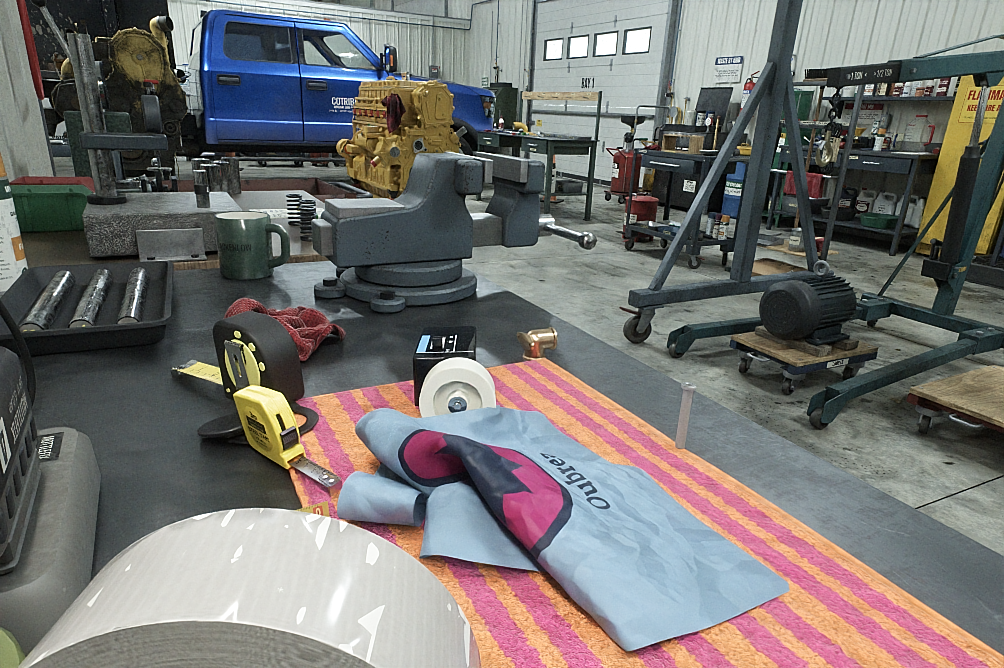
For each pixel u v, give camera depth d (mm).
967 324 3429
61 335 692
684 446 549
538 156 12464
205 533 200
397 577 204
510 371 695
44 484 390
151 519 439
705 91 8470
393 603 194
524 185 969
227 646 168
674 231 5606
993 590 410
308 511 429
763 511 469
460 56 14522
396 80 5982
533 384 665
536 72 12176
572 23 11005
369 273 935
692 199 8119
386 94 6179
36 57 1926
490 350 766
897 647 355
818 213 7042
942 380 2689
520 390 649
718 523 452
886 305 3723
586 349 783
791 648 350
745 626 363
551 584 387
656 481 500
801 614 374
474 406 546
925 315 3606
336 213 894
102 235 1067
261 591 177
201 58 7388
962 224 3322
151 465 501
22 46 2106
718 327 3322
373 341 778
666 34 9060
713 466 525
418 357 571
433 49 14154
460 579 388
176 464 504
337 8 13058
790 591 391
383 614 188
